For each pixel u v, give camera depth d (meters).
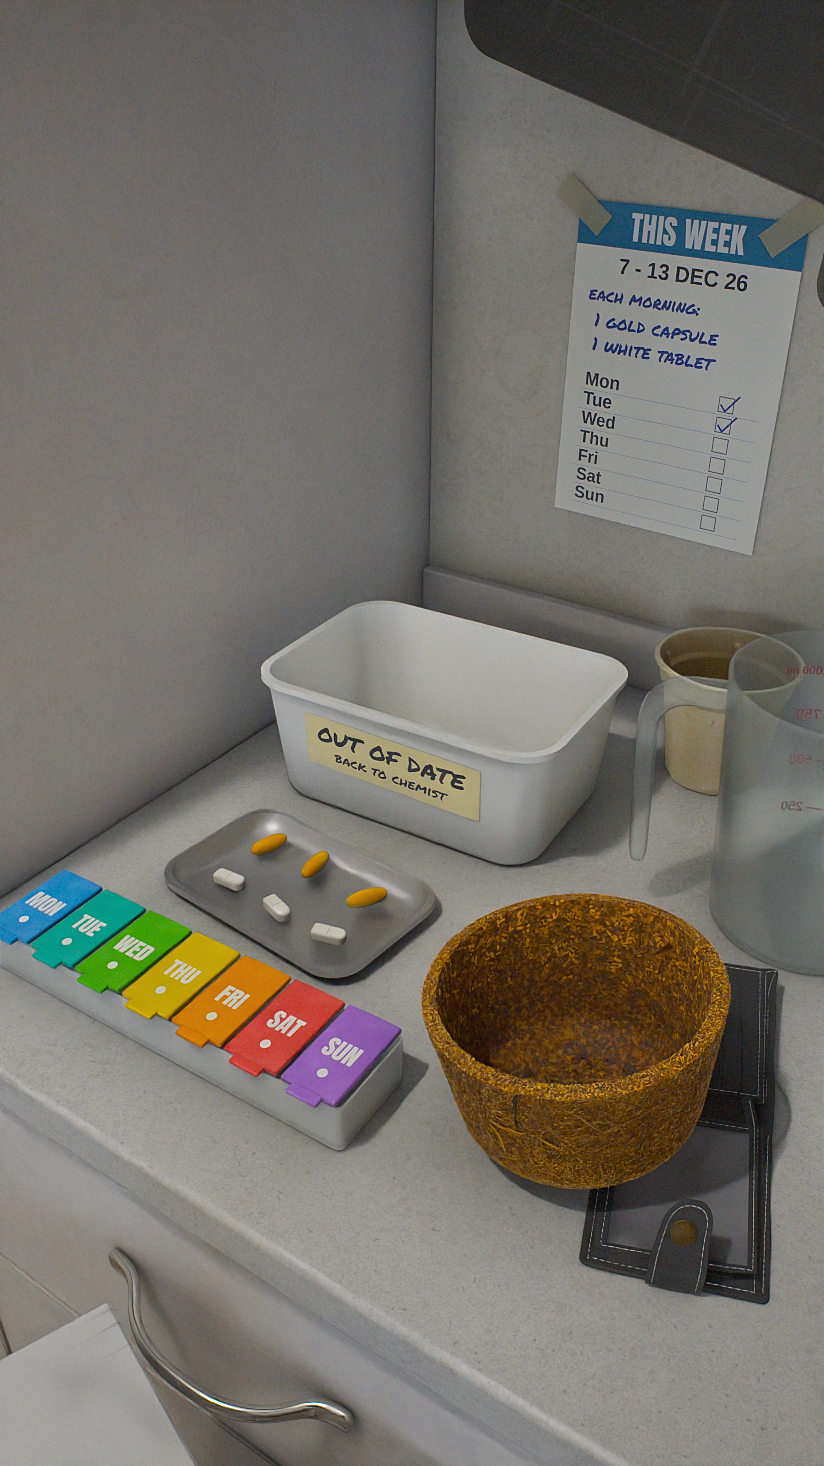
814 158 0.054
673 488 0.794
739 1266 0.442
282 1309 0.503
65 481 0.606
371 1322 0.436
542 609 0.888
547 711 0.757
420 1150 0.501
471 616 0.929
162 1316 0.586
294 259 0.703
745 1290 0.441
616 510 0.826
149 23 0.561
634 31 0.060
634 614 0.855
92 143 0.556
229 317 0.671
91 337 0.592
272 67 0.639
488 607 0.916
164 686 0.719
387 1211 0.474
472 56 0.743
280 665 0.721
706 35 0.057
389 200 0.763
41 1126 0.536
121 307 0.602
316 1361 0.507
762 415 0.737
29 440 0.578
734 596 0.804
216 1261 0.520
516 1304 0.438
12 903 0.645
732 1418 0.399
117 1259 0.572
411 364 0.841
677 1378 0.412
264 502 0.748
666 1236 0.434
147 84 0.572
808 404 0.719
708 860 0.685
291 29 0.642
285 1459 0.579
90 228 0.570
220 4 0.595
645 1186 0.481
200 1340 0.572
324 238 0.720
